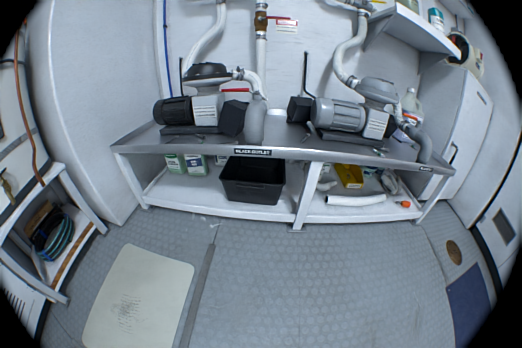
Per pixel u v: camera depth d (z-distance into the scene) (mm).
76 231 394
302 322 310
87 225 414
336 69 473
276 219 577
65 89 219
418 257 385
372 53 491
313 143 484
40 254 171
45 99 184
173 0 415
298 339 267
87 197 474
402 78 512
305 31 505
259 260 495
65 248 307
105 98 411
